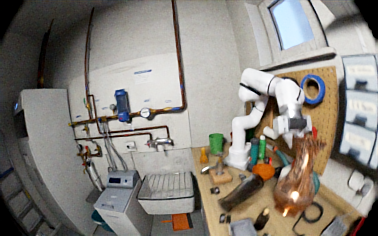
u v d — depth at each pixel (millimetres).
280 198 207
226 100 980
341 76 160
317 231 103
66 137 780
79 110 875
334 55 163
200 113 985
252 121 628
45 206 438
